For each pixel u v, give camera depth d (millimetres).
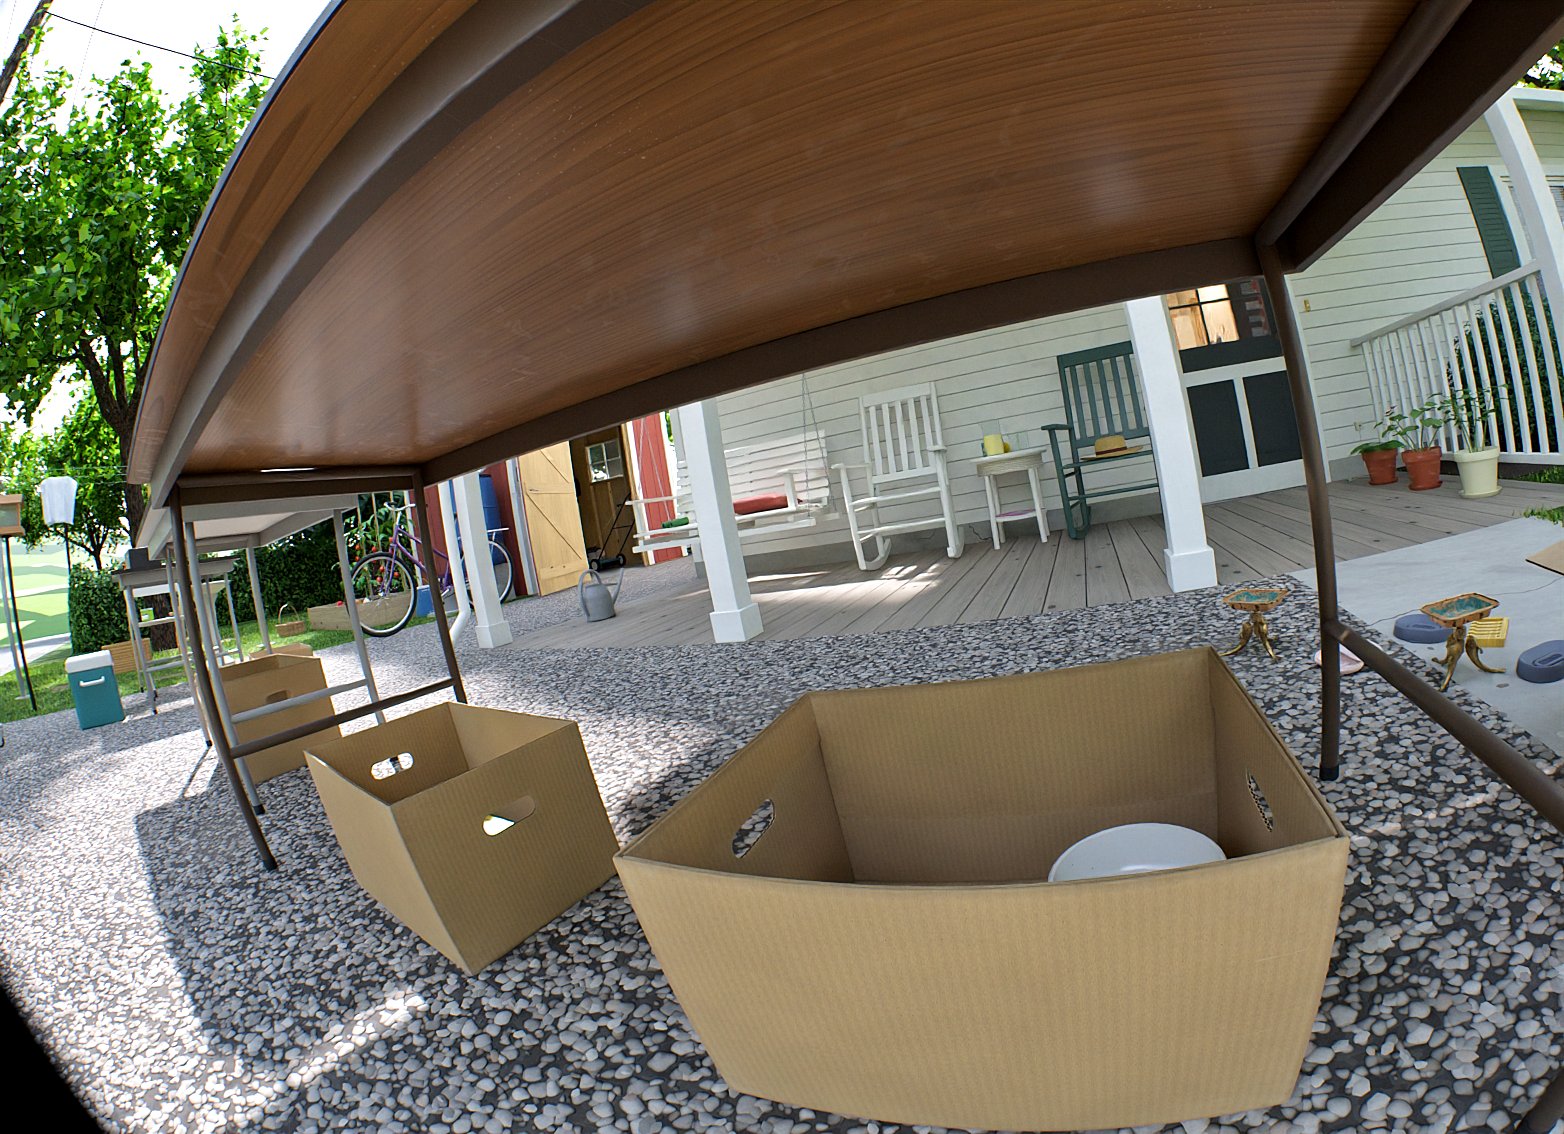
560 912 573
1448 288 3039
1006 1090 263
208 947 261
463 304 446
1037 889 256
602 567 7544
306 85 148
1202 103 350
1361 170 408
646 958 502
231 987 224
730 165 363
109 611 4028
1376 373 3053
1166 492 1746
